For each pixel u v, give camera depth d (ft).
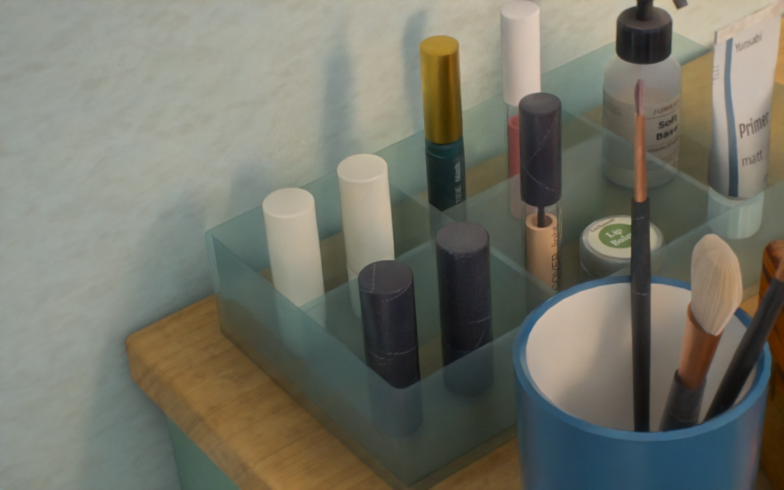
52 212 2.088
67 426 2.272
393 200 2.472
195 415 2.068
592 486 1.557
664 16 2.249
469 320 1.947
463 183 2.179
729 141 2.150
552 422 1.543
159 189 2.180
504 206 2.376
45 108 2.009
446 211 2.191
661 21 2.238
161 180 2.175
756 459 1.610
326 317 2.099
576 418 1.524
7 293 2.103
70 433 2.282
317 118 2.298
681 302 1.690
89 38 2.002
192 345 2.163
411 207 2.390
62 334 2.191
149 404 2.351
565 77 2.587
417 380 1.940
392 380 1.913
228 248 2.306
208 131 2.186
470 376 2.000
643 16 2.238
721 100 2.117
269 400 2.063
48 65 1.984
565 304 1.684
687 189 2.380
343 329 2.169
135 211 2.172
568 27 2.537
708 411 1.630
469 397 2.041
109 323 2.233
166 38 2.074
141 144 2.127
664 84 2.261
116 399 2.306
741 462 1.568
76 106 2.036
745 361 1.572
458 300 1.930
